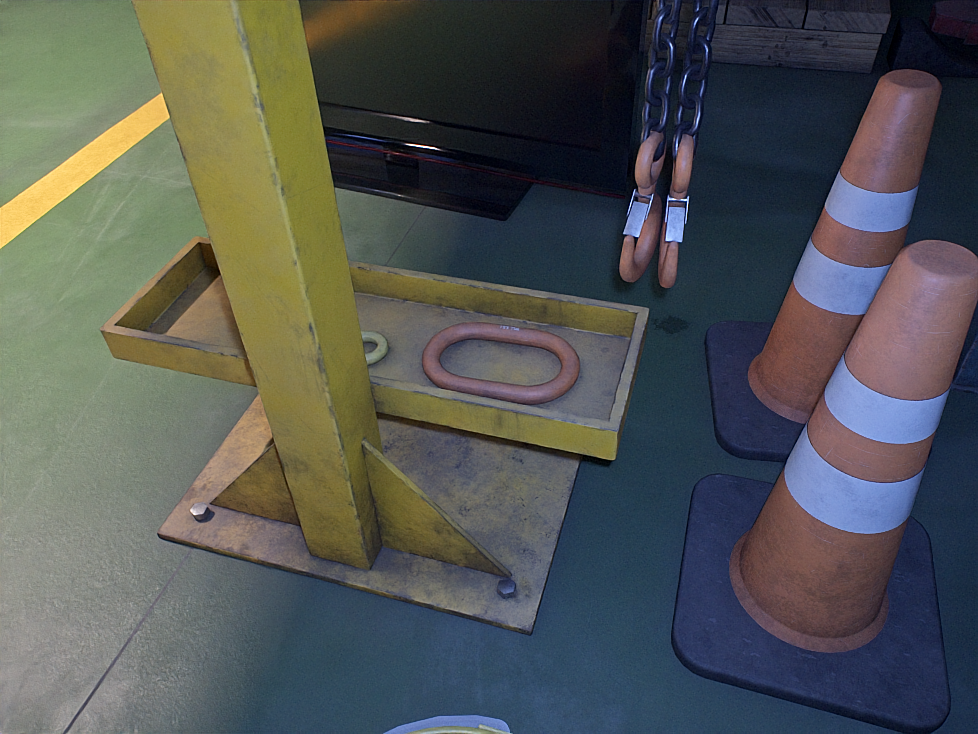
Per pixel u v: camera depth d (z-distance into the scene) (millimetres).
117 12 2437
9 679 869
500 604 898
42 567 972
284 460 834
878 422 667
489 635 884
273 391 761
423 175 1624
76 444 1120
